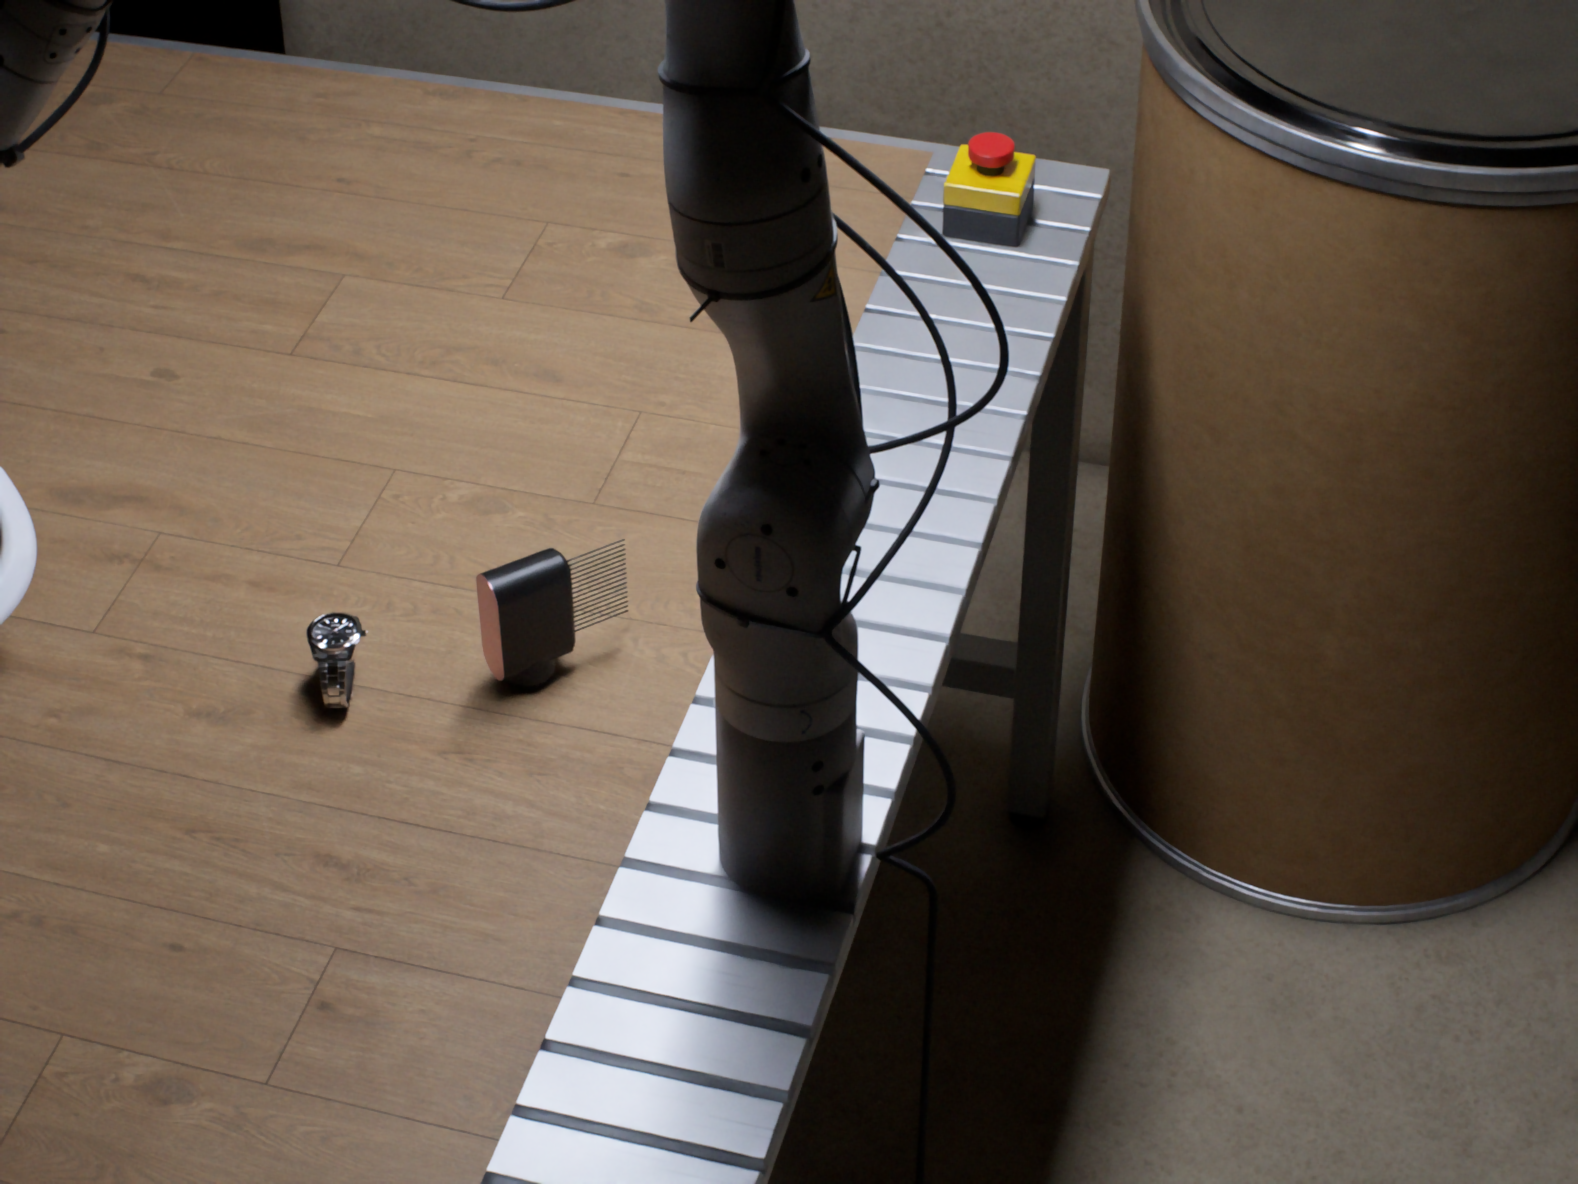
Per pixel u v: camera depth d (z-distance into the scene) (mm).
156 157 2616
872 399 2323
